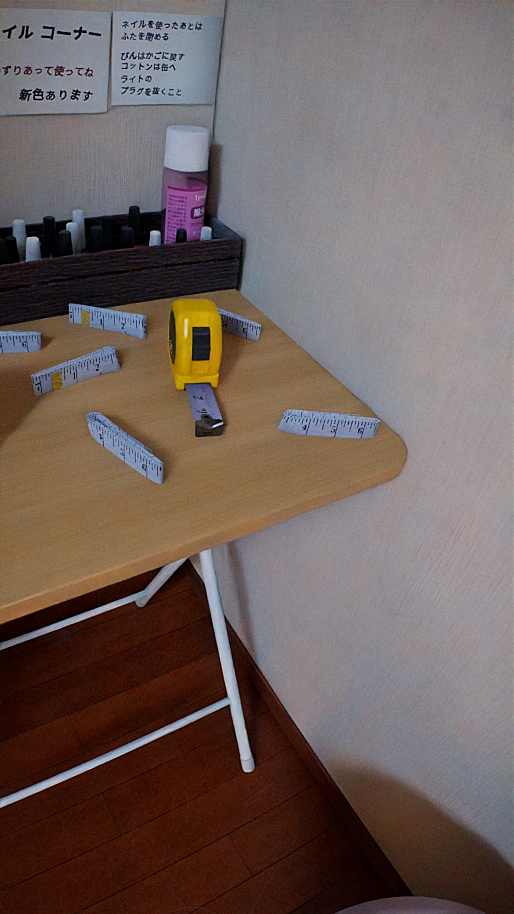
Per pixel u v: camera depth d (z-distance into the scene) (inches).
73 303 24.55
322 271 23.75
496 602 20.28
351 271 22.26
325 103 20.64
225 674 34.86
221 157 27.80
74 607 45.00
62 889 30.08
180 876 31.79
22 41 20.58
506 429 18.06
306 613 32.95
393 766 29.17
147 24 22.66
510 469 18.33
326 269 23.50
